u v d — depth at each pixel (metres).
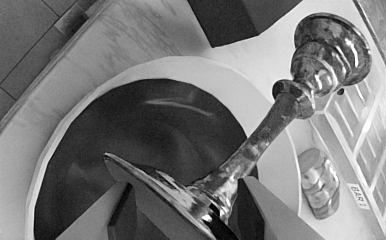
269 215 0.077
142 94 0.193
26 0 0.974
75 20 0.966
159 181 0.090
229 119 0.215
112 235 0.076
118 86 0.169
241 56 0.271
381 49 0.438
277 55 0.297
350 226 0.373
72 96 0.192
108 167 0.118
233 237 0.092
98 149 0.192
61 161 0.174
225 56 0.261
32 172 0.177
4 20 0.936
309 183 0.285
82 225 0.074
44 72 0.212
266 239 0.075
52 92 0.185
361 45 0.139
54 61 0.215
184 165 0.227
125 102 0.192
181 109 0.215
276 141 0.205
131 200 0.101
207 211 0.092
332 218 0.348
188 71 0.177
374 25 0.425
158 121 0.217
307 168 0.282
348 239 0.371
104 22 0.204
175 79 0.187
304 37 0.156
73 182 0.183
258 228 0.077
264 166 0.219
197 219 0.082
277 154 0.209
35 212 0.145
